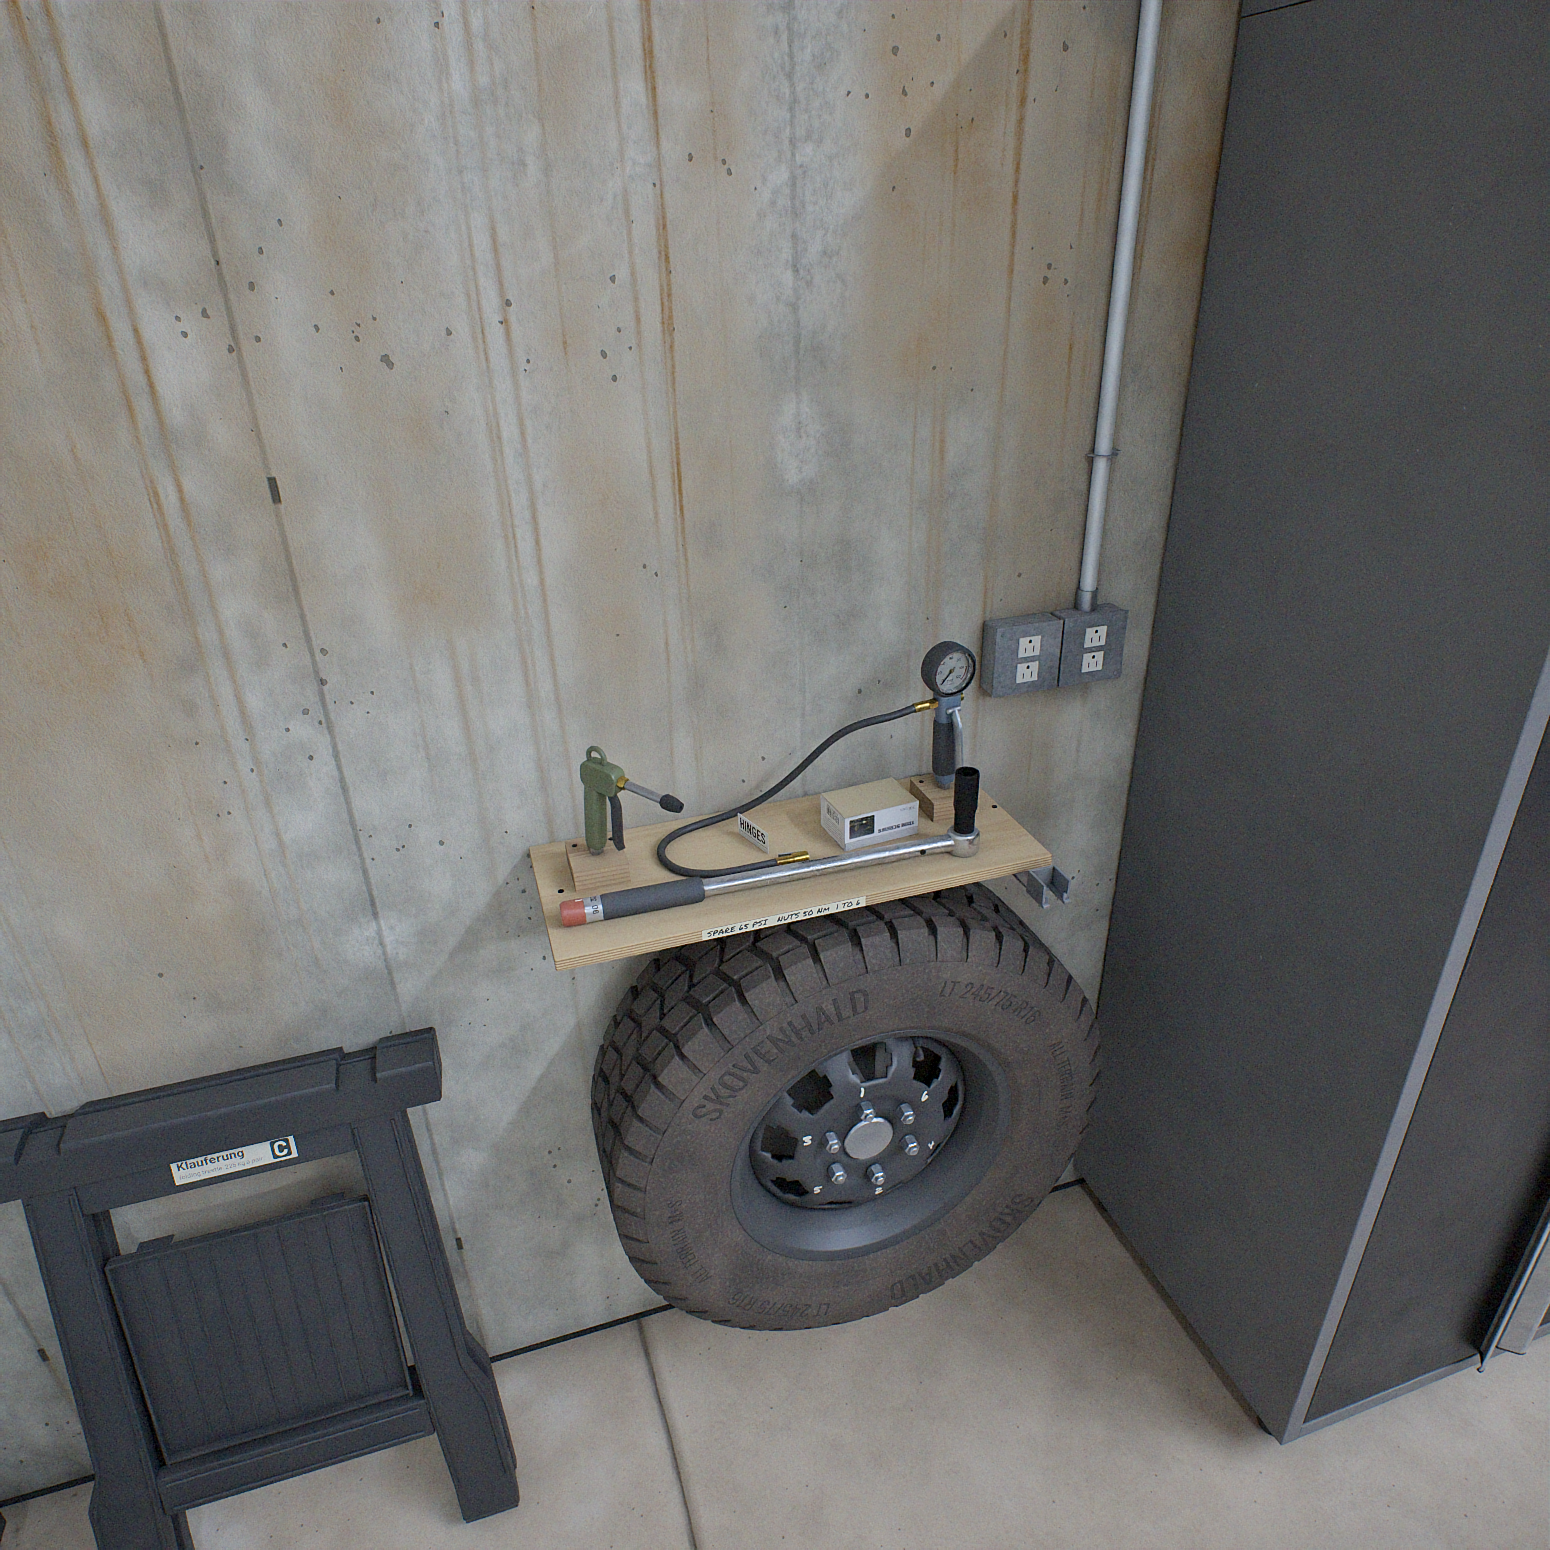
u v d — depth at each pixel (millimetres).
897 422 1338
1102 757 1687
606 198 1127
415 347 1133
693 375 1235
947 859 1374
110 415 1074
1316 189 1177
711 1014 1344
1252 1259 1614
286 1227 1437
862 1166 1581
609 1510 1626
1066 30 1195
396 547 1217
